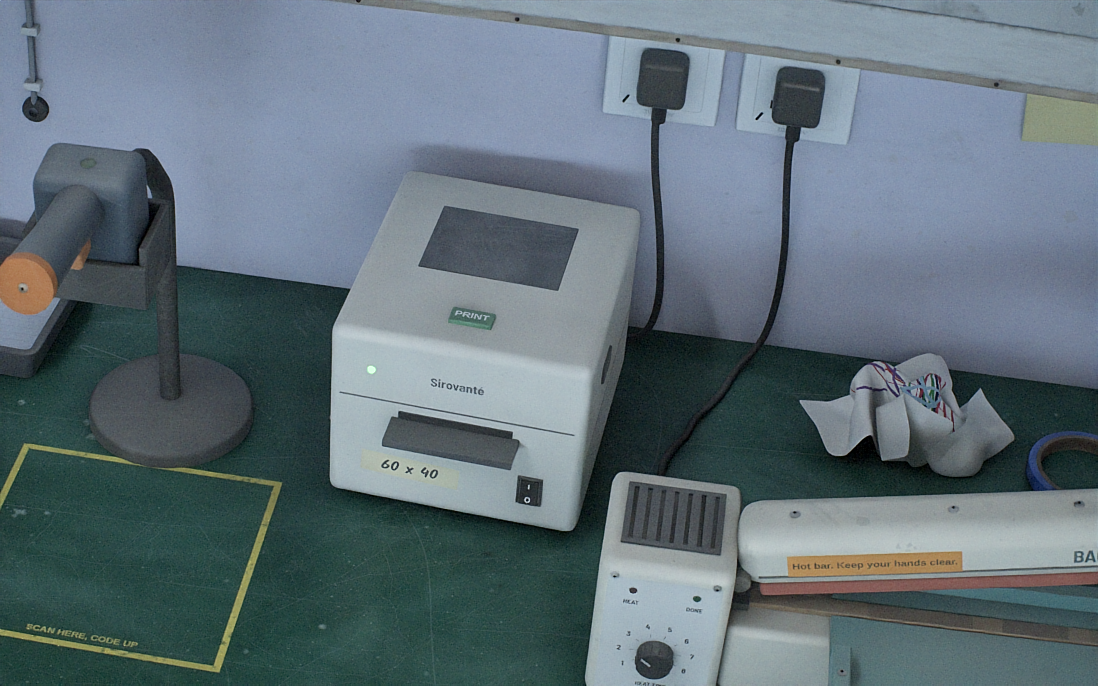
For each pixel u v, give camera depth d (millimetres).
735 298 1717
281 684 1401
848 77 1578
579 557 1521
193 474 1563
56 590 1454
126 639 1423
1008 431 1630
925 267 1676
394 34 1619
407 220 1568
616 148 1651
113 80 1674
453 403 1476
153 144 1705
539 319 1482
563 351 1455
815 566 1346
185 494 1545
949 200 1638
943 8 1293
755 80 1591
